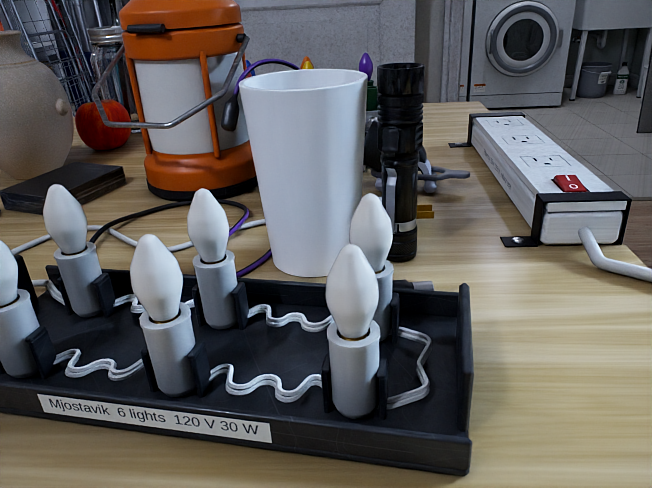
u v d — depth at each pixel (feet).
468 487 0.654
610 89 14.580
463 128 2.220
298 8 6.109
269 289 1.016
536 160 1.448
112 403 0.741
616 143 10.012
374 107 2.361
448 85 6.740
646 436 0.711
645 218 6.941
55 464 0.719
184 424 0.727
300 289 1.001
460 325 0.762
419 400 0.771
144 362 0.789
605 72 13.244
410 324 0.943
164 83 1.464
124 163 2.005
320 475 0.681
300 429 0.685
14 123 1.716
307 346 0.900
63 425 0.784
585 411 0.757
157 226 1.442
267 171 1.048
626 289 1.040
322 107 0.957
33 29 8.798
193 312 1.014
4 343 0.817
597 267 1.111
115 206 1.596
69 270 0.957
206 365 0.804
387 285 0.846
